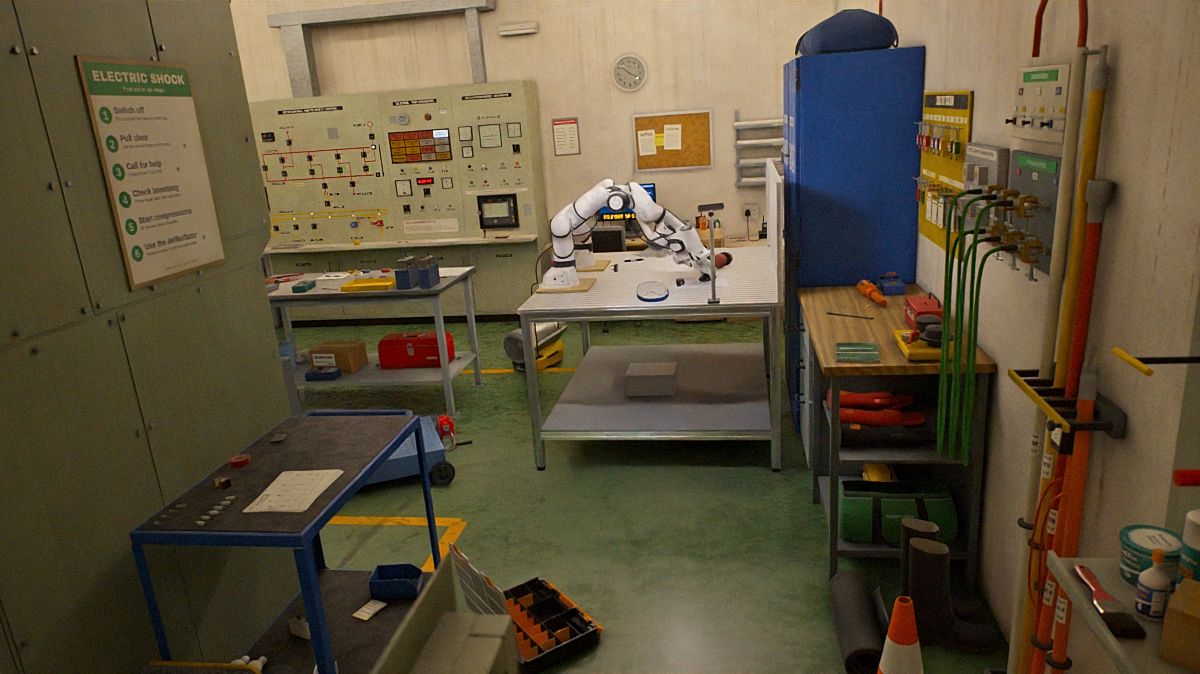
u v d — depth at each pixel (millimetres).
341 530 3806
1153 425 1726
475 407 5281
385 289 4939
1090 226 1901
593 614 3036
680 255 4405
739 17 6734
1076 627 2152
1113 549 1926
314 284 5194
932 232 3554
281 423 2828
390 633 2651
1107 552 1958
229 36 2708
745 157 7056
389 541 3674
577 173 7322
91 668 2072
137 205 2264
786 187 4595
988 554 2905
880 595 2930
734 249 5185
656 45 6898
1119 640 1423
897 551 3034
